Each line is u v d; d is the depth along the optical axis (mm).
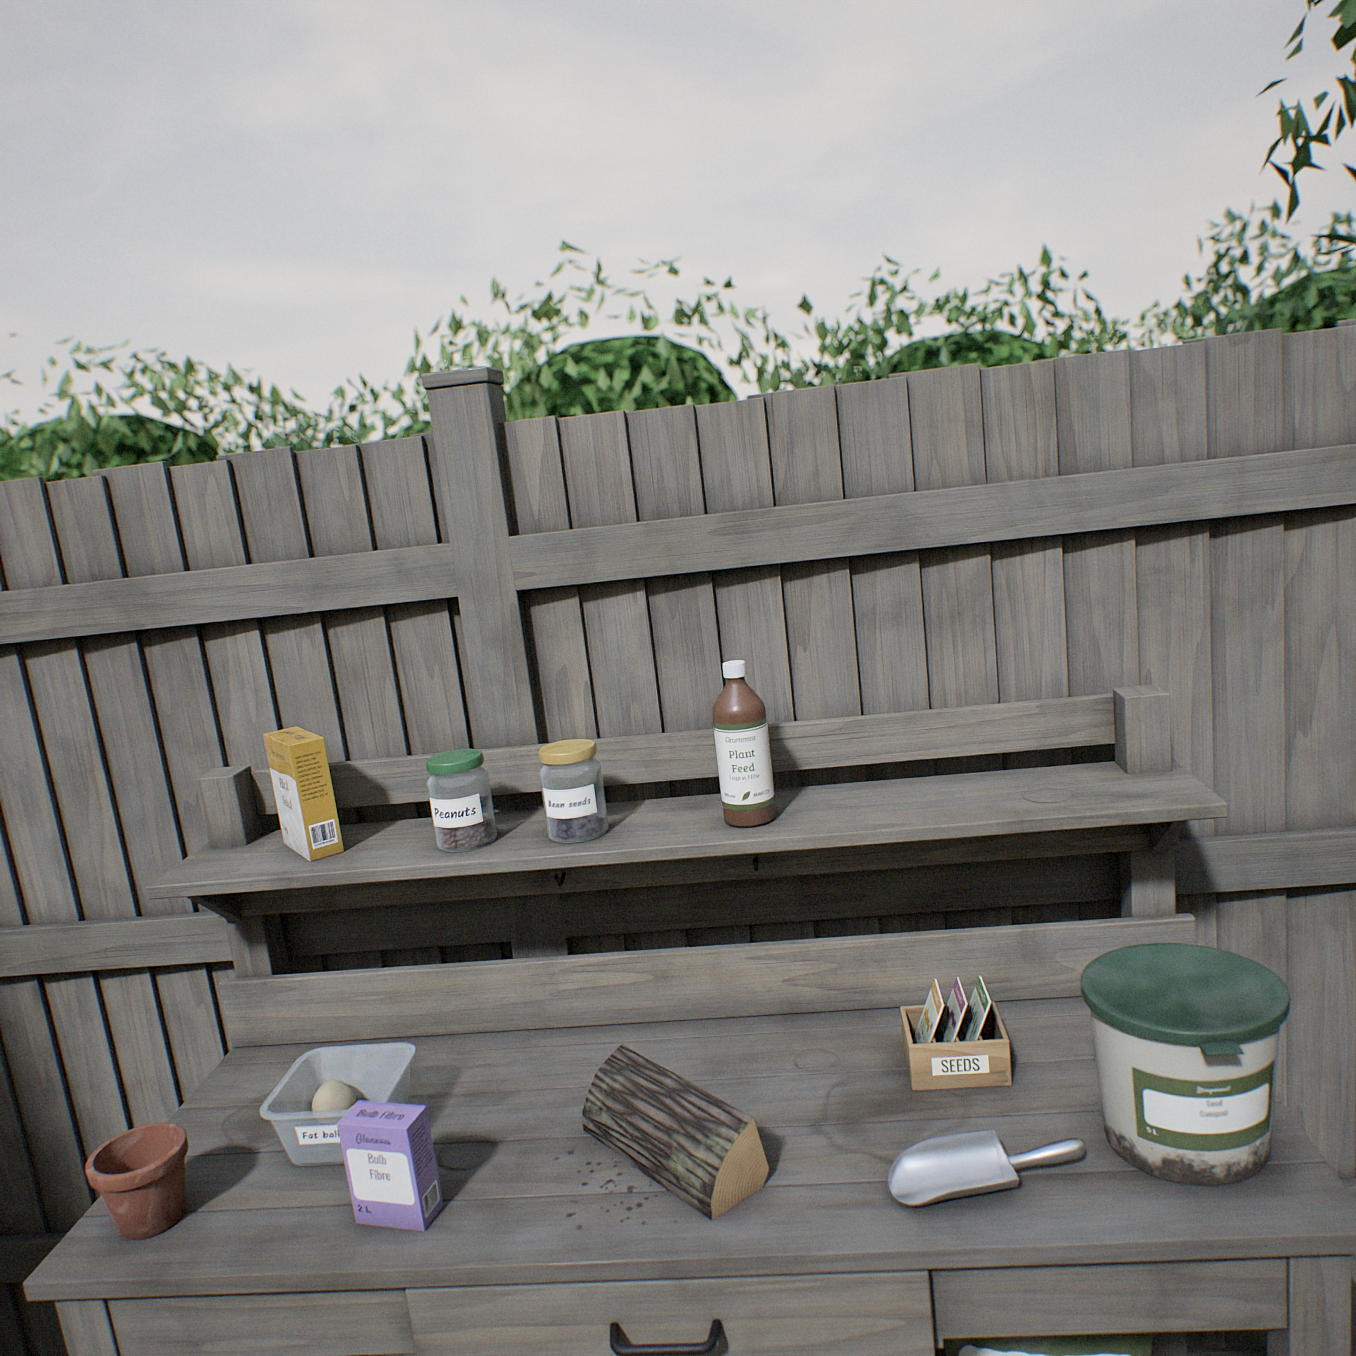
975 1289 1183
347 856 1593
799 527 1607
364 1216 1294
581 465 1646
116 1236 1328
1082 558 1611
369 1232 1283
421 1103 1536
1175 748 1654
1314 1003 1717
